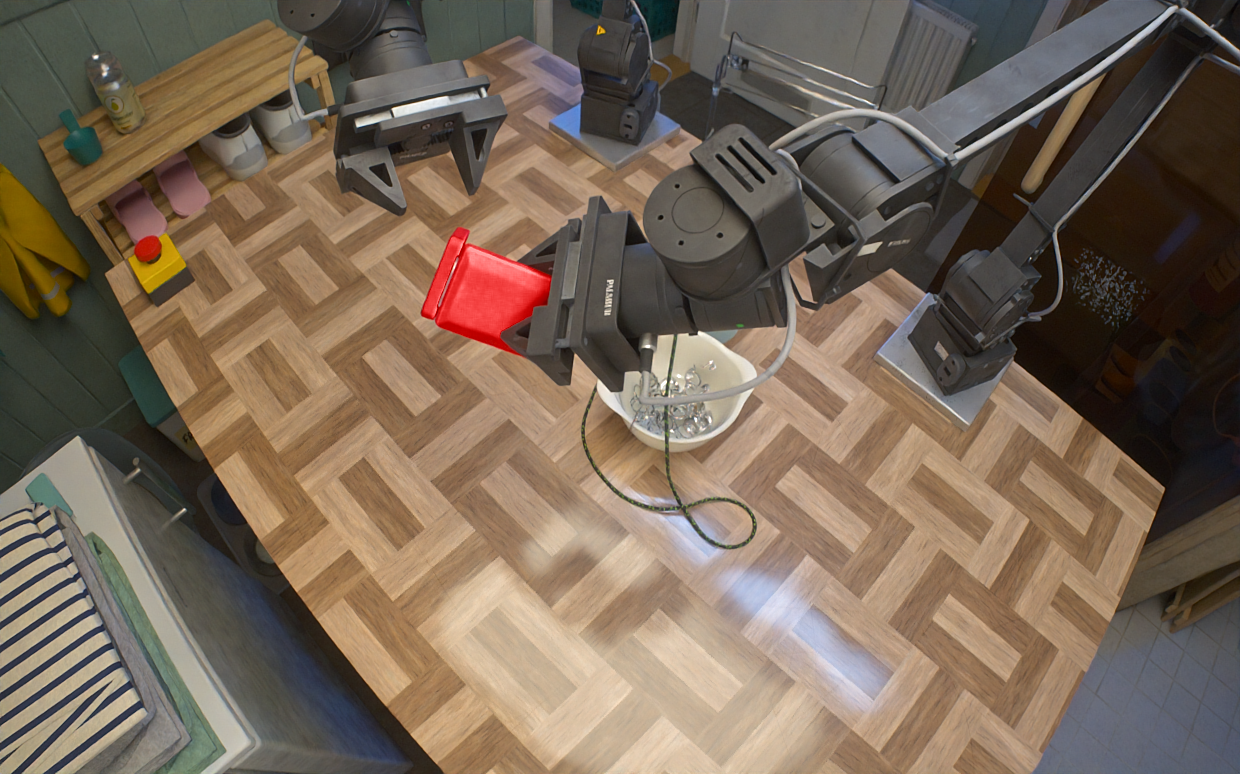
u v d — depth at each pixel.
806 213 0.357
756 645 0.660
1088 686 1.466
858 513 0.744
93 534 0.664
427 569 0.679
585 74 0.945
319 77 1.183
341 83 1.571
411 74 0.421
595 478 0.748
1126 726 1.408
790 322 0.369
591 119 1.008
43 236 1.101
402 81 0.418
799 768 0.595
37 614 0.503
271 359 0.799
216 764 0.580
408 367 0.806
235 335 0.814
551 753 0.592
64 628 0.501
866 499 0.753
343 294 0.859
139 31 1.087
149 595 0.666
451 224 0.935
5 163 1.033
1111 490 0.775
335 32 0.384
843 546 0.722
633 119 0.970
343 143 0.434
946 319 0.782
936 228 2.302
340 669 1.411
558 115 1.080
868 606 0.686
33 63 0.975
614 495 0.738
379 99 0.406
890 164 0.361
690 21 2.560
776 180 0.311
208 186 1.215
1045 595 0.697
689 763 0.594
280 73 1.172
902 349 0.848
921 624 0.677
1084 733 1.401
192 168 1.197
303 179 0.974
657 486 0.747
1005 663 0.654
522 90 1.114
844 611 0.683
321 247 0.901
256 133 1.306
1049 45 0.384
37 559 0.525
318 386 0.784
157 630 0.646
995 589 0.700
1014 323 0.729
